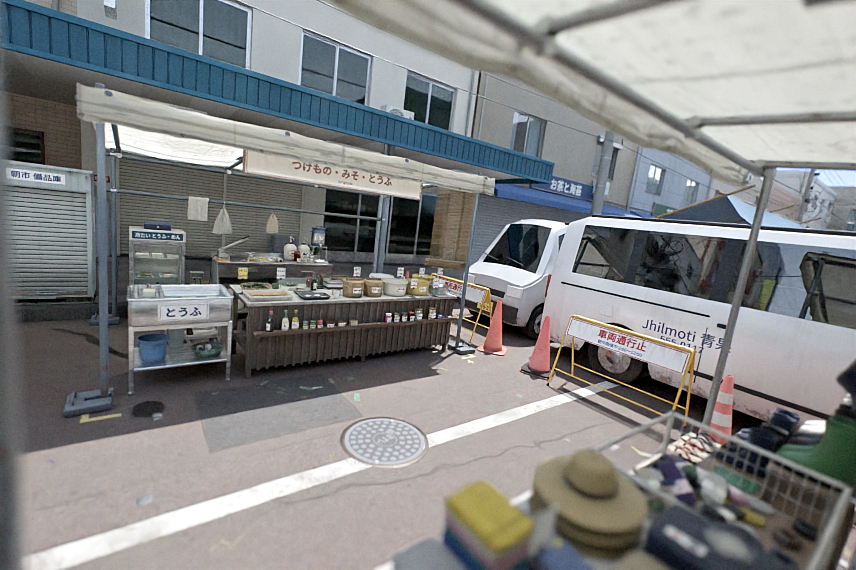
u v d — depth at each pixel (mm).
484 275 6380
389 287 4478
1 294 566
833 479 1736
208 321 3366
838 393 3133
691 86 1416
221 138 2926
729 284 3768
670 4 928
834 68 1106
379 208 7348
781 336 3409
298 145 3268
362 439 2893
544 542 960
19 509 631
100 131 2636
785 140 1970
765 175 2602
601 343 4026
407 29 1027
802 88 1261
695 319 3922
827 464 1745
